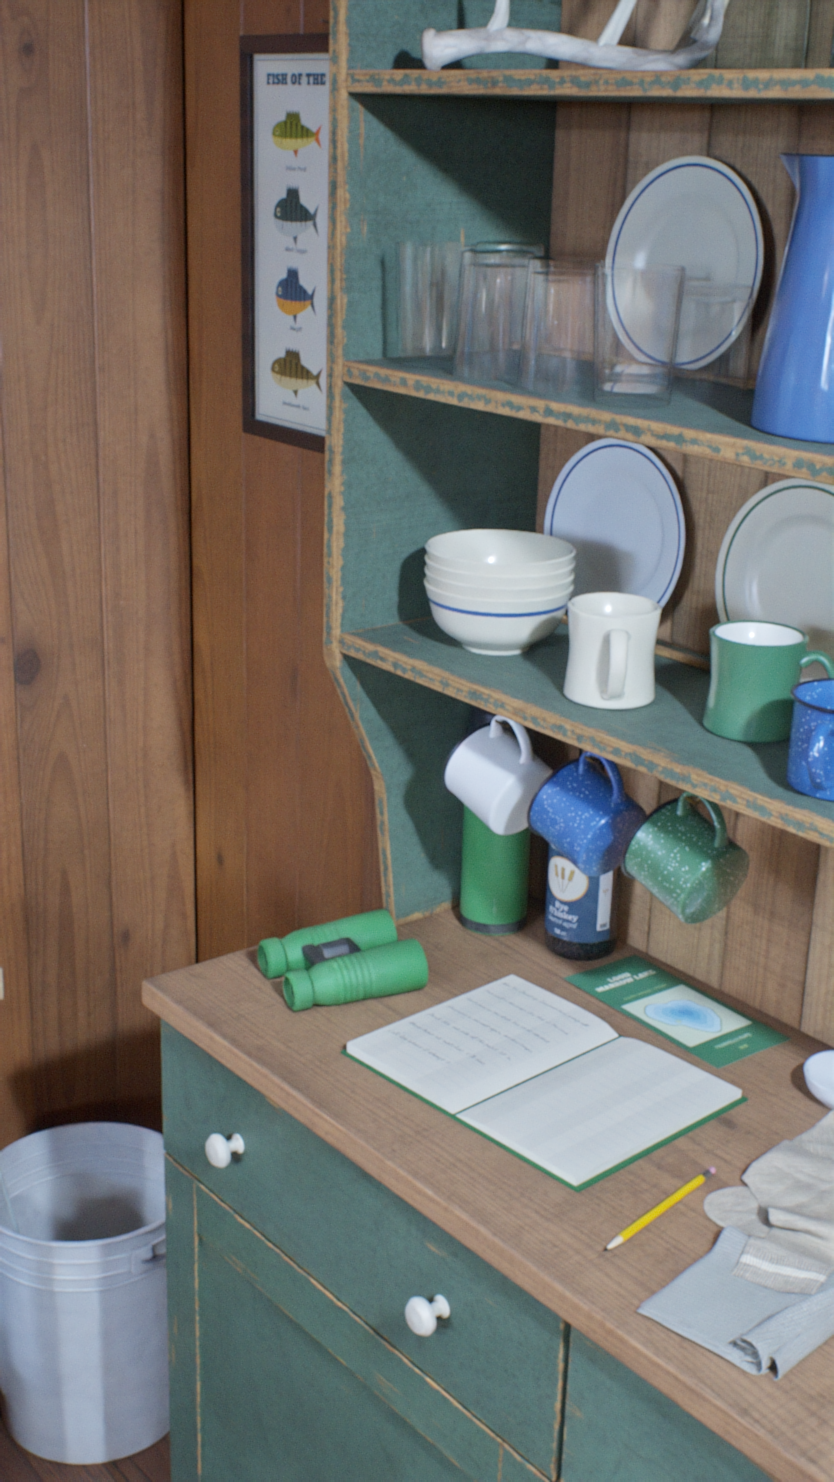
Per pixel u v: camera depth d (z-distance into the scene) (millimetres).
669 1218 1502
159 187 2426
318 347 2267
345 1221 1673
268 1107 1748
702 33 1489
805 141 1613
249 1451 1935
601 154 1812
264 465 2424
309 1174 1709
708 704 1586
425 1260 1578
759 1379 1312
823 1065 1716
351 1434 1754
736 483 1751
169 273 2471
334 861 2468
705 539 1797
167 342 2498
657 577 1828
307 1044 1766
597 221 1833
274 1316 1834
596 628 1618
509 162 1832
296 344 2303
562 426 1539
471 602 1746
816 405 1373
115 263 2416
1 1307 2394
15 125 2276
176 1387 2032
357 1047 1737
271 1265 1802
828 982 1776
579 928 1940
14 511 2421
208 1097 1842
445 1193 1528
